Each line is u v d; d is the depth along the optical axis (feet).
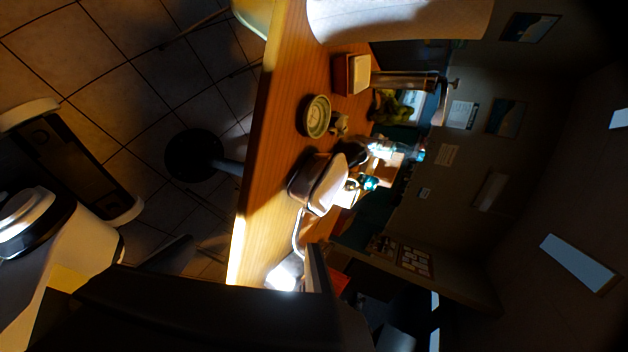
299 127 1.065
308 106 0.925
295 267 1.590
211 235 4.589
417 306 12.401
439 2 0.383
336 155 1.104
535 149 5.882
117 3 1.444
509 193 7.147
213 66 2.755
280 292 0.188
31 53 1.202
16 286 0.423
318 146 1.347
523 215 6.485
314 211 1.233
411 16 0.487
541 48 3.368
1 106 1.240
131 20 1.663
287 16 0.635
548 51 3.284
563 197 4.228
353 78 0.994
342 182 1.434
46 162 1.425
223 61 2.824
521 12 2.519
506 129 6.660
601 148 2.711
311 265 0.290
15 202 0.657
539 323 2.982
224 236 4.986
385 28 0.599
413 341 8.209
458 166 8.829
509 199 7.179
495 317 4.879
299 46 0.770
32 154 1.308
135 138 2.481
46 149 1.345
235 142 3.868
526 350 2.769
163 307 0.167
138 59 1.993
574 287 2.513
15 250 0.528
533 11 2.235
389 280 8.253
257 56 3.223
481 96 7.082
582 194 3.341
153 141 2.688
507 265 6.122
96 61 1.688
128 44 1.813
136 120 2.376
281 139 0.991
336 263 9.946
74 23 1.306
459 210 9.149
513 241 6.495
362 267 8.994
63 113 1.722
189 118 2.929
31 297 0.383
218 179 3.982
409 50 5.932
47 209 0.655
